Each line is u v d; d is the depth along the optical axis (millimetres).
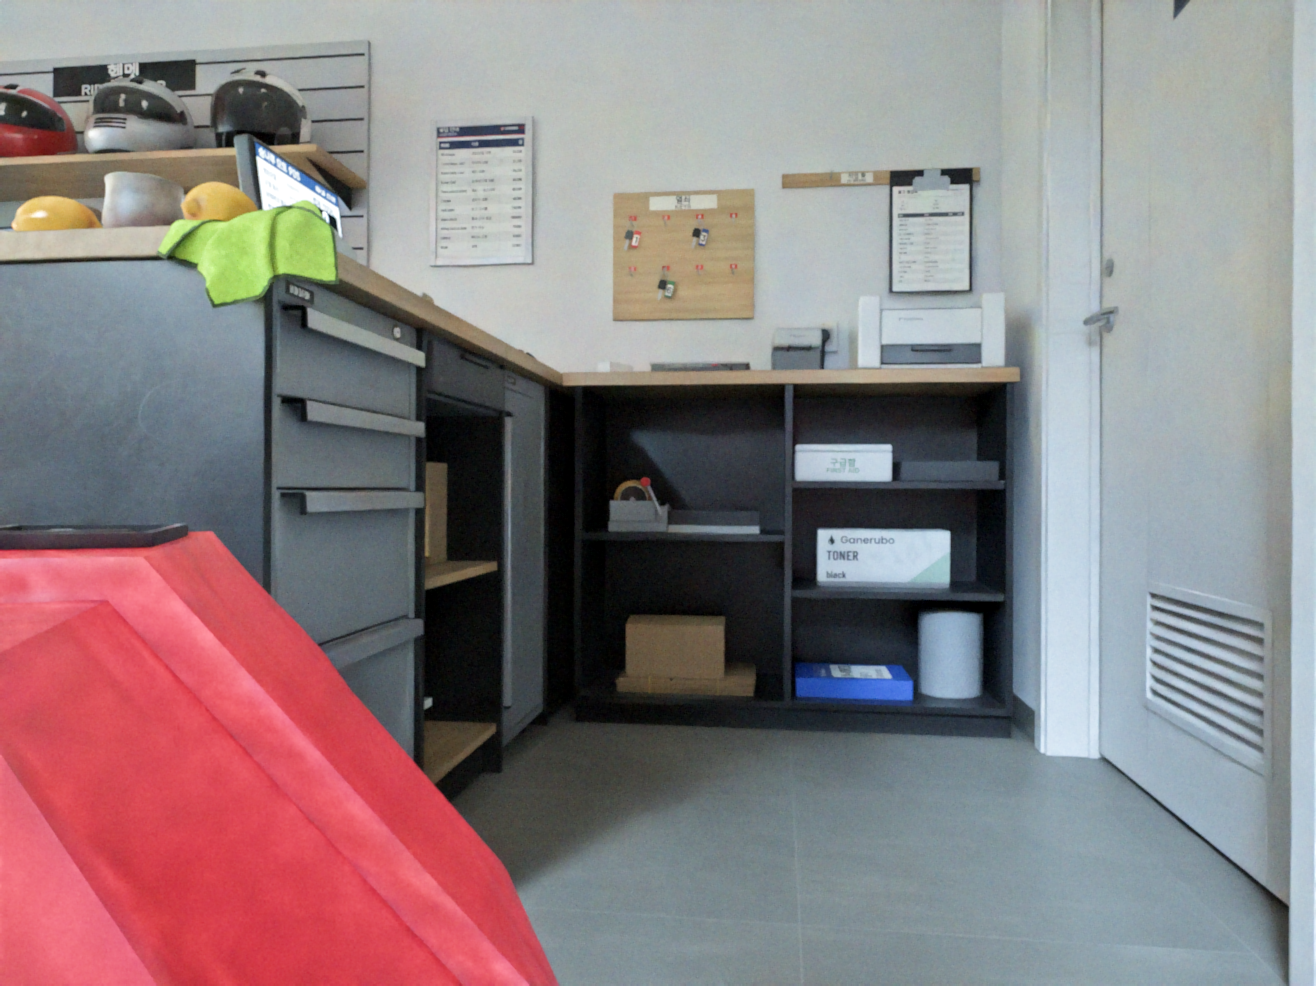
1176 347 1705
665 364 2442
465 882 137
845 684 2352
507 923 143
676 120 2708
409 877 118
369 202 2826
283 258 1023
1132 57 1925
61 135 2748
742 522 2419
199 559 138
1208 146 1582
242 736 112
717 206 2678
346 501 1213
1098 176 2101
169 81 2889
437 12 2801
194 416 1065
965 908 1341
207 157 2551
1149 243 1833
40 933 57
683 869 1474
